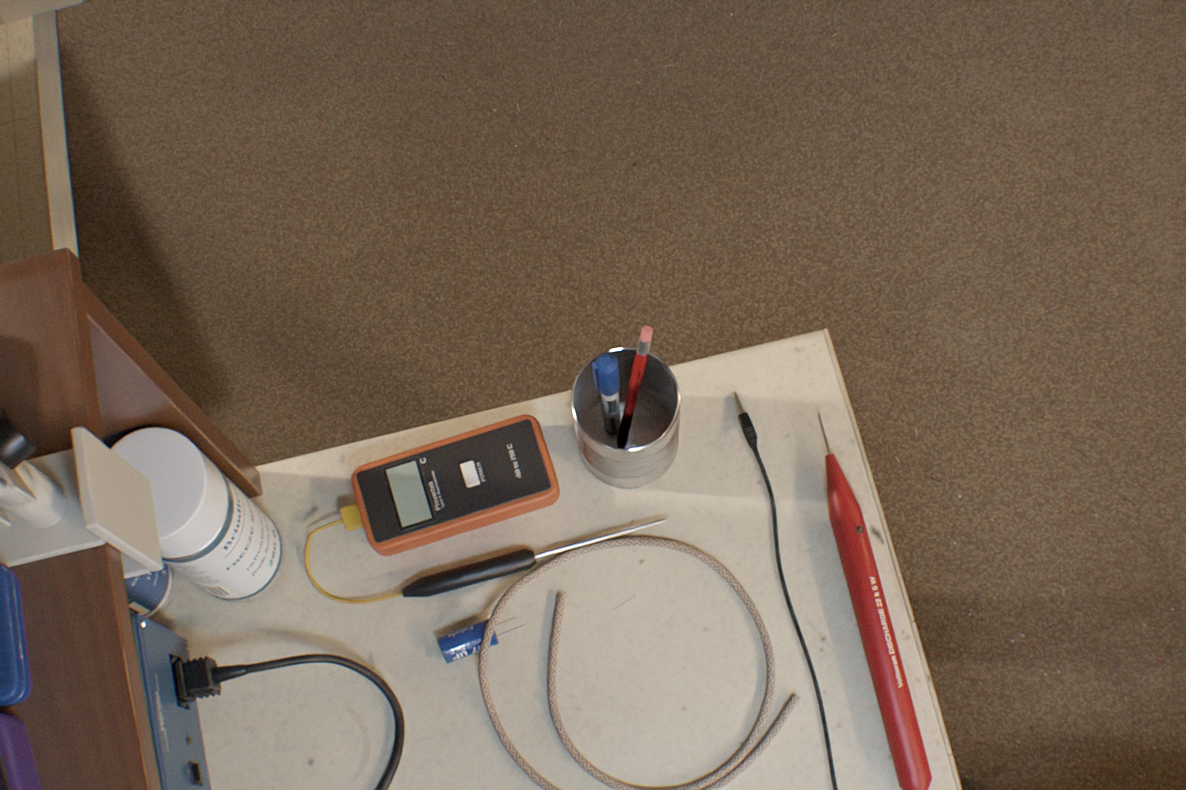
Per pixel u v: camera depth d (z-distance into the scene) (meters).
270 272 1.943
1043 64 2.010
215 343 1.915
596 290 1.924
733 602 0.997
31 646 0.616
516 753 0.966
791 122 1.990
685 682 0.982
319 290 1.933
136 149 2.004
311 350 1.909
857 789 0.958
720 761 0.966
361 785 0.966
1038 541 1.813
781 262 1.930
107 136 2.011
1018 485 1.835
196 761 0.939
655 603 0.999
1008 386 1.873
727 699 0.978
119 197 1.982
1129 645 1.771
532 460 1.003
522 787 0.964
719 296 1.918
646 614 0.996
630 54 2.026
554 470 1.005
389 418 1.880
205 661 0.940
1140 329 1.892
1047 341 1.890
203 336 1.919
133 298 1.937
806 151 1.976
